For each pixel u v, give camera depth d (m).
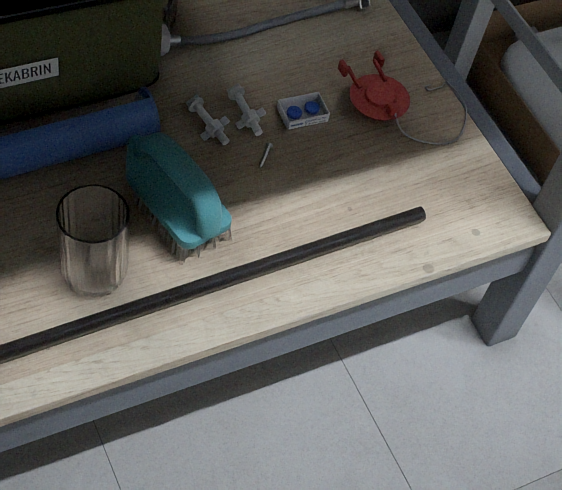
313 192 1.137
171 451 1.214
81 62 1.101
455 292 1.185
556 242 1.168
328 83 1.230
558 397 1.320
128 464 1.199
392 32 1.291
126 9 1.069
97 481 1.183
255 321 1.038
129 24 1.087
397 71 1.255
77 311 1.018
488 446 1.269
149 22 1.098
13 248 1.049
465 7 1.450
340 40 1.272
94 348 0.999
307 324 1.085
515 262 1.190
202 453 1.218
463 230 1.134
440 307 1.372
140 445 1.213
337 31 1.280
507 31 1.656
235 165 1.144
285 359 1.300
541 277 1.233
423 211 1.122
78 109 1.160
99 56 1.105
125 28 1.089
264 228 1.102
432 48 1.308
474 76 1.593
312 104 1.195
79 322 0.994
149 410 1.239
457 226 1.136
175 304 1.037
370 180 1.156
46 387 0.970
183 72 1.210
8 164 1.058
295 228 1.107
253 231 1.098
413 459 1.247
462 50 1.493
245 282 1.062
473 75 1.595
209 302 1.043
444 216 1.141
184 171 1.018
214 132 1.153
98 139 1.090
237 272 1.049
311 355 1.308
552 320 1.384
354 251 1.100
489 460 1.259
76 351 0.994
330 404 1.274
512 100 1.522
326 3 1.305
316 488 1.212
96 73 1.122
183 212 1.049
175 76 1.205
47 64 1.078
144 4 1.075
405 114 1.218
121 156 1.131
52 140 1.070
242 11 1.279
